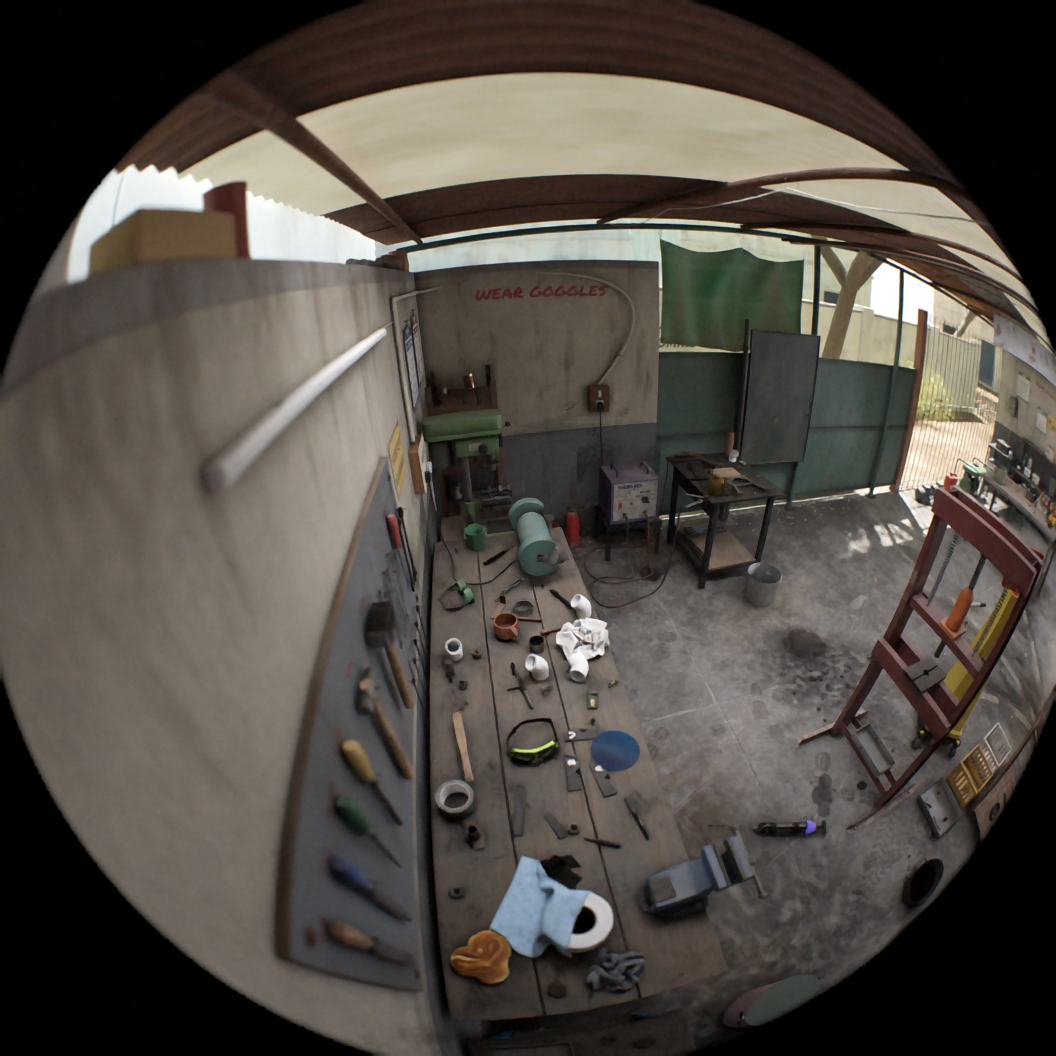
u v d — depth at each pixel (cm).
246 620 45.8
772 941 112.6
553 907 79.6
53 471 17.7
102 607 22.5
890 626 161.2
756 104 48.8
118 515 25.7
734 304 320.9
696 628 289.0
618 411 343.2
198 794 28.1
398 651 116.5
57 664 16.0
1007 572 91.5
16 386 11.7
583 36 32.5
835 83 26.6
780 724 215.6
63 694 15.7
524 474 358.3
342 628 74.9
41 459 16.2
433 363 305.3
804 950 101.0
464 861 99.5
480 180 122.5
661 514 399.7
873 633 260.2
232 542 45.1
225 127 34.8
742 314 324.7
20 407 12.8
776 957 103.7
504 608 189.5
